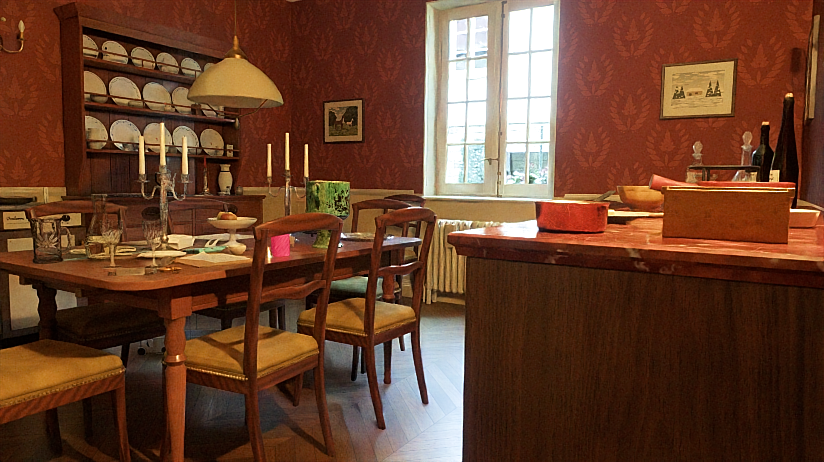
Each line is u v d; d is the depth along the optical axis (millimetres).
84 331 2303
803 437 631
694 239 776
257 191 5523
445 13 5116
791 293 629
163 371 2029
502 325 815
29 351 1919
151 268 1911
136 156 4429
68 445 2234
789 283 621
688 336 687
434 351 3548
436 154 5246
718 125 3835
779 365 639
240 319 4288
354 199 5507
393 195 5180
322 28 5593
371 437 2343
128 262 2039
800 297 625
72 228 3634
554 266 770
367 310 2408
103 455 2158
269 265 2073
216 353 1959
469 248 823
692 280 681
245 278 2084
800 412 631
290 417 2529
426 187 5124
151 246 2528
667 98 3973
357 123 5409
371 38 5291
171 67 4621
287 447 2245
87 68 4077
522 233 830
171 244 2398
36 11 3809
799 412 631
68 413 2537
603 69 4209
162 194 2285
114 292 1940
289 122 5864
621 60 4139
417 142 5094
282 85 5752
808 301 621
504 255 796
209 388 2865
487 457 840
